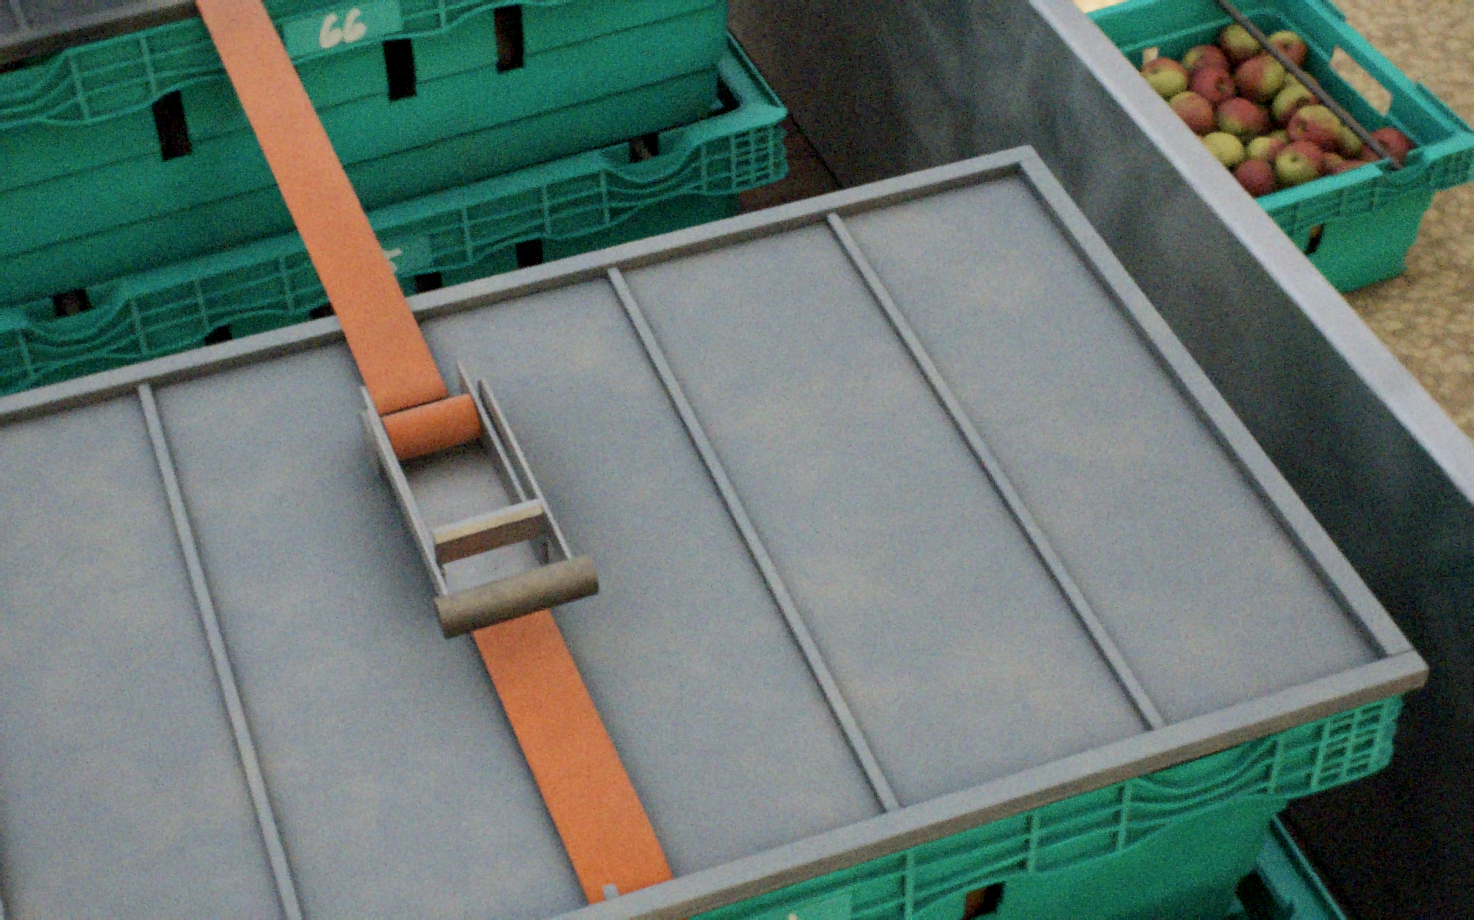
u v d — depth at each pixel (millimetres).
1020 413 1165
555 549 1065
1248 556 1094
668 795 1005
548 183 1622
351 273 1237
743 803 1001
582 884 967
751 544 1100
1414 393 1232
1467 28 3115
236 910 969
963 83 1631
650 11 1587
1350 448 1276
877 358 1196
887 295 1222
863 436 1156
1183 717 1028
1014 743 1020
